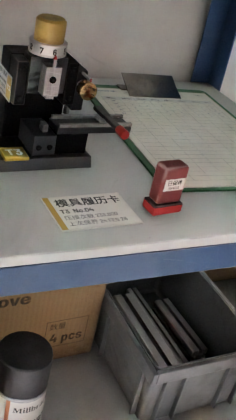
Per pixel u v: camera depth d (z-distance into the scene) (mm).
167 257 602
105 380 924
